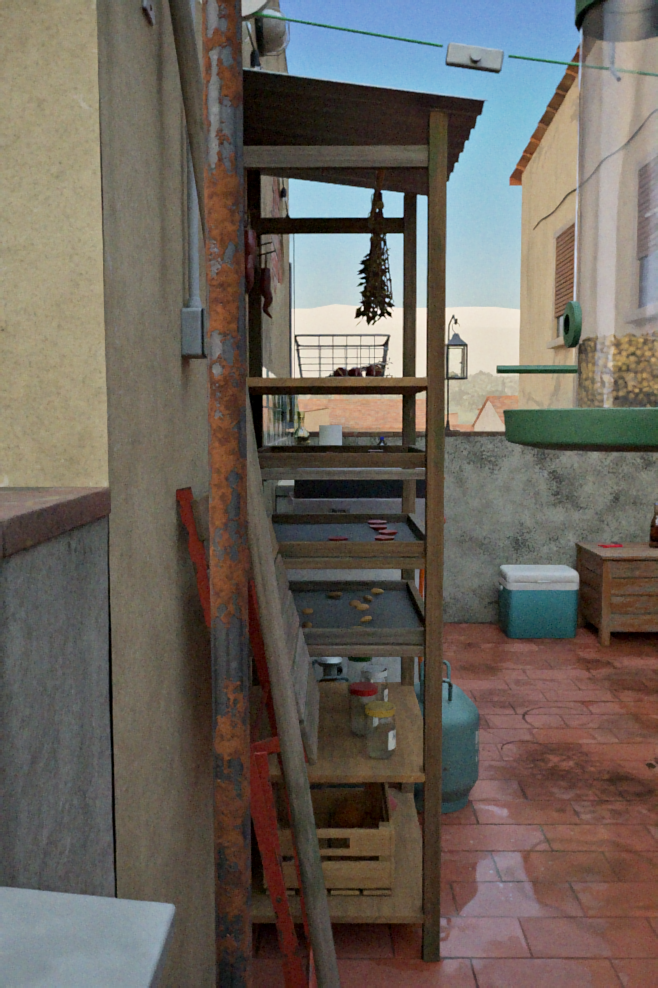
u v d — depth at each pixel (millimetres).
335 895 1818
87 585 788
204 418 1499
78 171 827
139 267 999
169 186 1191
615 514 4621
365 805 2159
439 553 1678
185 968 1295
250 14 1037
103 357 843
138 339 993
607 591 4151
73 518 729
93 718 815
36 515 638
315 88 1623
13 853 605
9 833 596
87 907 262
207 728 1527
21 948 240
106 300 849
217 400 471
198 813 1426
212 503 478
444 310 1638
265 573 1170
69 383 846
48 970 232
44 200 830
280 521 2233
